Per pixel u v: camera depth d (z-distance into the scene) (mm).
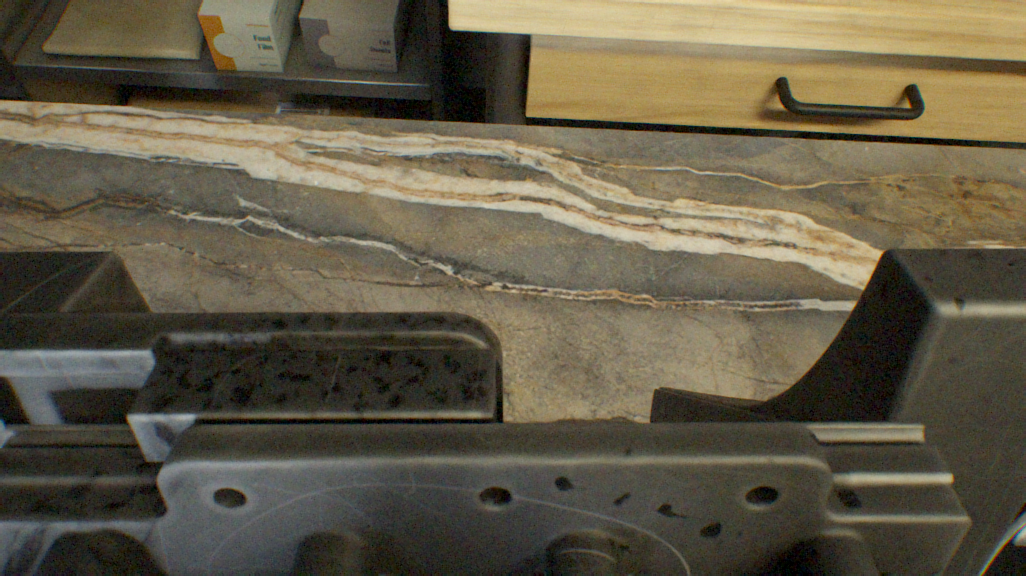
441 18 1007
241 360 64
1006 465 82
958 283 72
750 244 435
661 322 401
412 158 461
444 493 56
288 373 63
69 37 1084
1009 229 451
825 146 484
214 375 62
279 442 55
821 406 93
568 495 56
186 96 1398
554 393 375
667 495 56
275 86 1093
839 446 63
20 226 417
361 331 65
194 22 1121
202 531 59
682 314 405
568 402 372
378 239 424
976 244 443
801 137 1143
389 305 399
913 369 73
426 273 412
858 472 61
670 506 57
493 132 477
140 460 62
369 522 58
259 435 56
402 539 59
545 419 366
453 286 408
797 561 59
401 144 467
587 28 539
